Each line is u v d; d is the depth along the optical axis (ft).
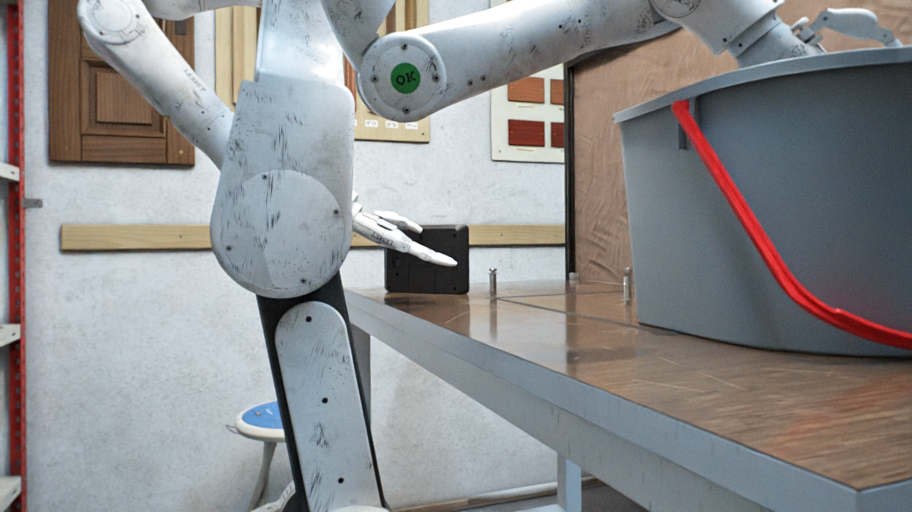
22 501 5.211
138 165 5.685
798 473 0.934
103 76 5.538
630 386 1.440
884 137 1.709
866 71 1.709
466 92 2.067
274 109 2.243
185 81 2.971
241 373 5.977
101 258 5.578
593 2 2.105
